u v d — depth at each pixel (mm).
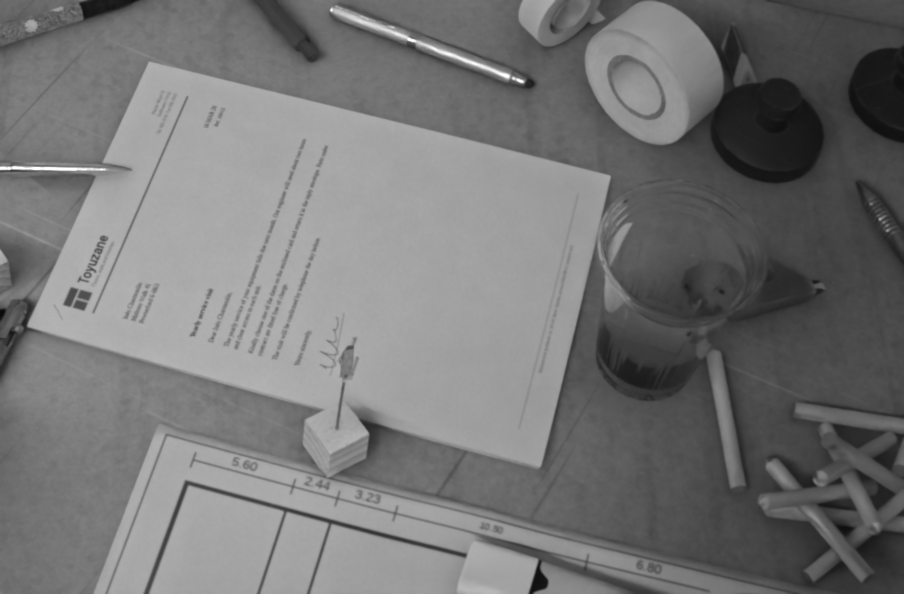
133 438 982
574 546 934
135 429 985
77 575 930
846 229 1062
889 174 1088
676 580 919
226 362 1008
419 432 978
